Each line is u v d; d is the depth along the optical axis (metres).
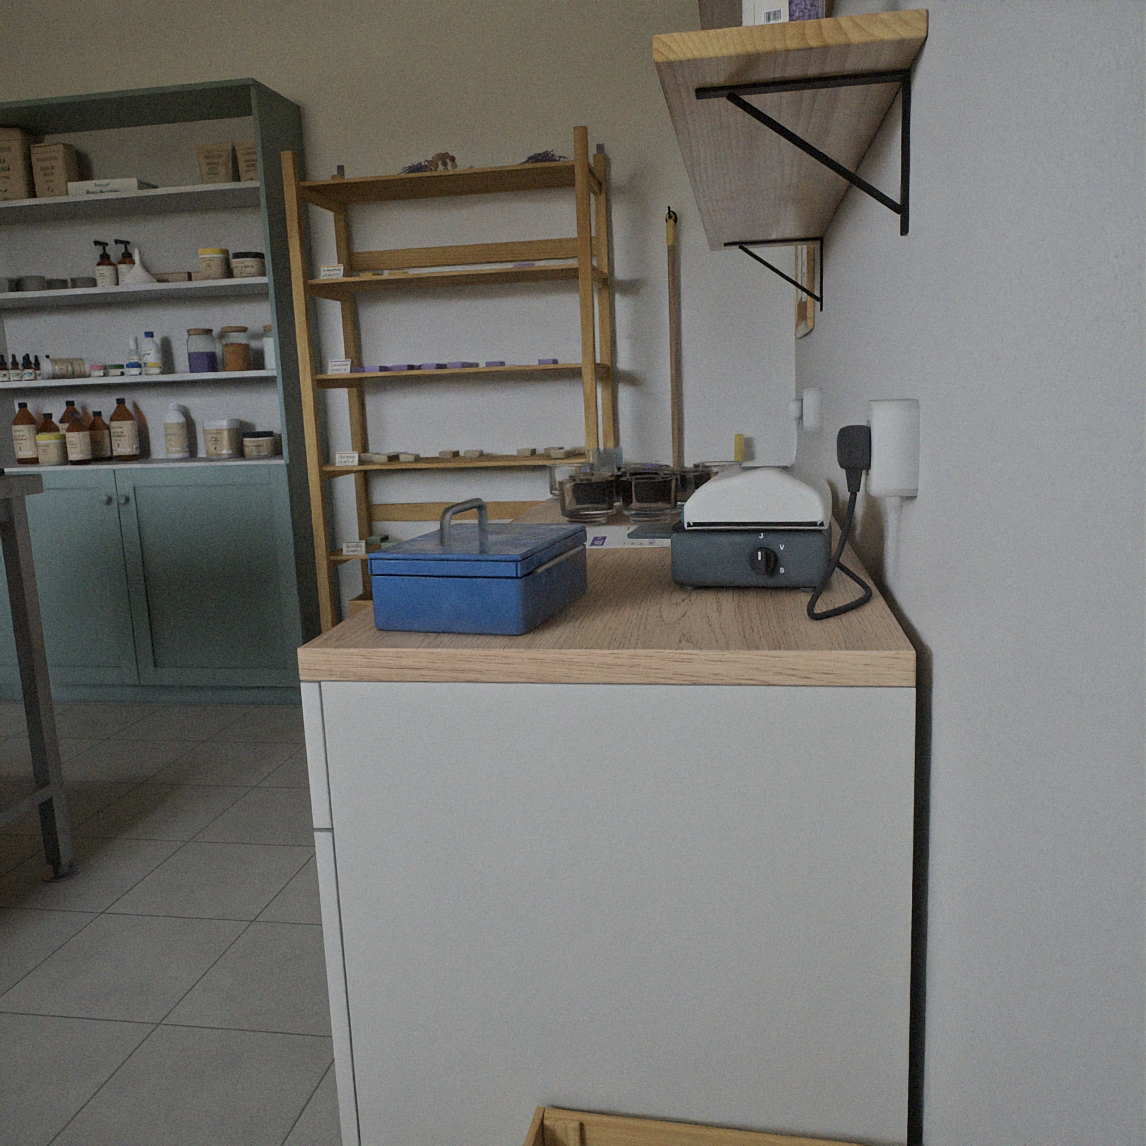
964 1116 0.714
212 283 3.172
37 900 2.132
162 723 3.273
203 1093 1.517
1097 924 0.433
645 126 3.172
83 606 3.426
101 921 2.035
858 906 0.845
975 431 0.658
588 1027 0.907
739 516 1.028
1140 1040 0.386
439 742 0.882
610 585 1.109
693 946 0.876
